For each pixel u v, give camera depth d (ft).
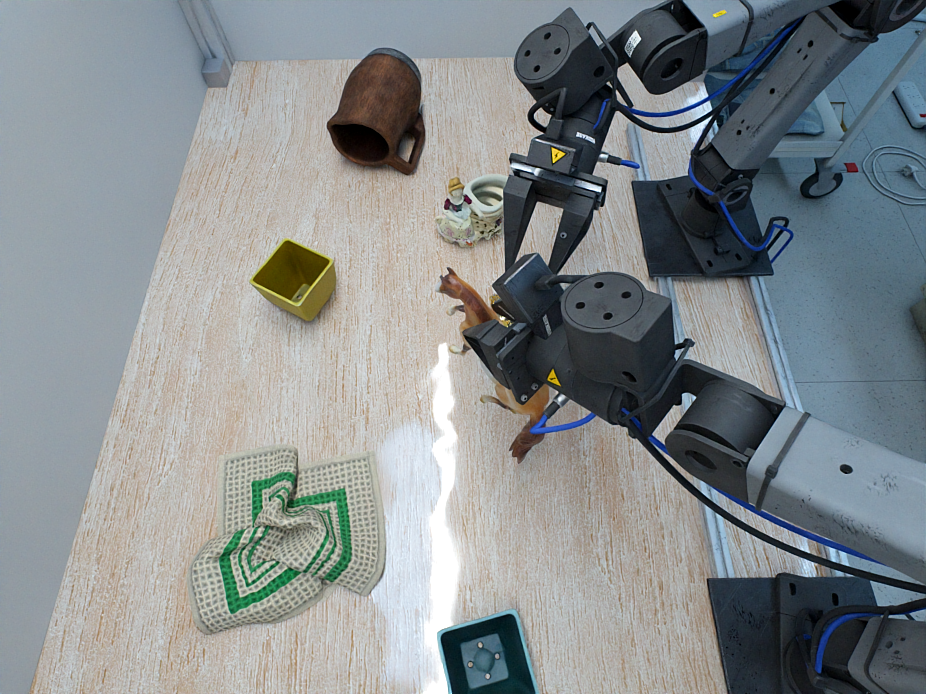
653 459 2.431
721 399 1.288
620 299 1.264
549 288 1.422
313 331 2.732
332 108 3.448
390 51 3.075
